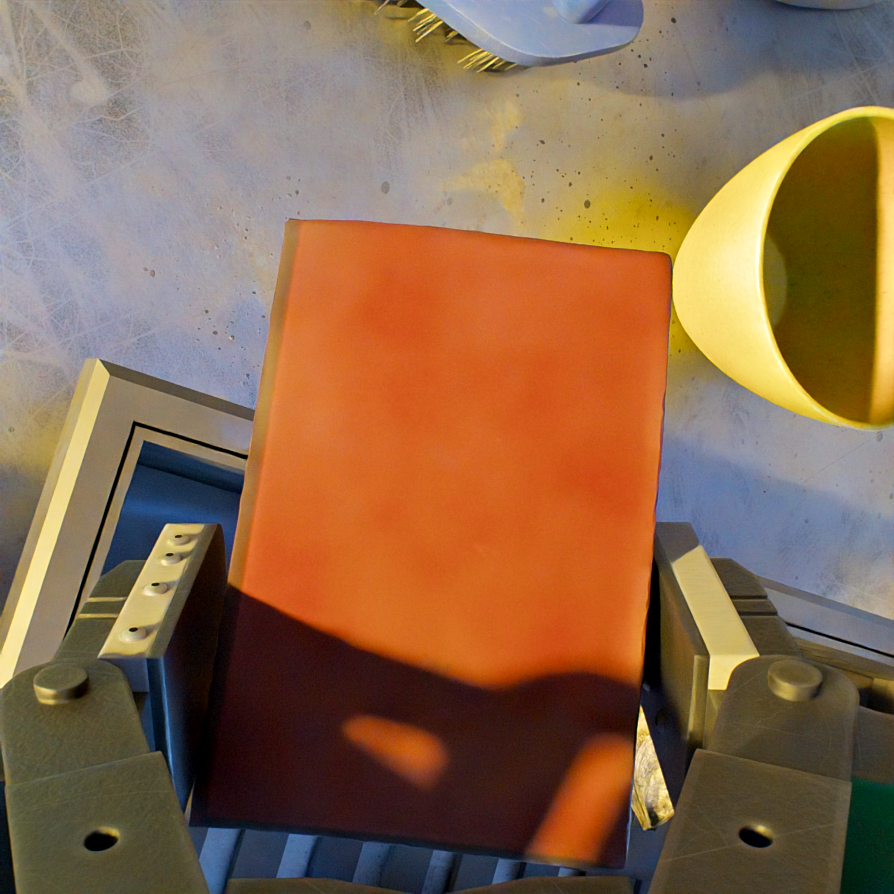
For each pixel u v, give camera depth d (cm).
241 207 34.0
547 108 38.6
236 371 34.2
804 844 8.3
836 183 40.2
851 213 40.9
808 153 38.7
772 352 34.5
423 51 36.4
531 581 13.6
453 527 13.8
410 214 36.5
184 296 33.4
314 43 34.7
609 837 13.1
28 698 11.0
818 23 43.8
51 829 8.5
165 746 12.2
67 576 25.5
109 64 32.0
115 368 25.9
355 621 13.6
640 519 13.8
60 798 8.8
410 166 36.4
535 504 13.8
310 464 14.0
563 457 13.9
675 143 41.1
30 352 31.5
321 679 13.4
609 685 13.4
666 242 41.1
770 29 42.8
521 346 14.2
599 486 13.9
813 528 45.2
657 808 39.7
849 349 41.3
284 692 13.4
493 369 14.2
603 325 14.3
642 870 41.7
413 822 13.1
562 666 13.4
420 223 36.7
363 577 13.7
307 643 13.5
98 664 11.6
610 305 14.3
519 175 38.2
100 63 31.9
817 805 8.7
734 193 36.2
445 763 13.2
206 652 14.2
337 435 14.0
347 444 14.0
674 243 41.3
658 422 14.0
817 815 8.6
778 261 43.0
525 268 14.4
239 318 34.2
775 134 43.1
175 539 14.4
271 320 14.4
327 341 14.3
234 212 33.9
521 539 13.7
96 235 32.1
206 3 33.2
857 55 44.8
